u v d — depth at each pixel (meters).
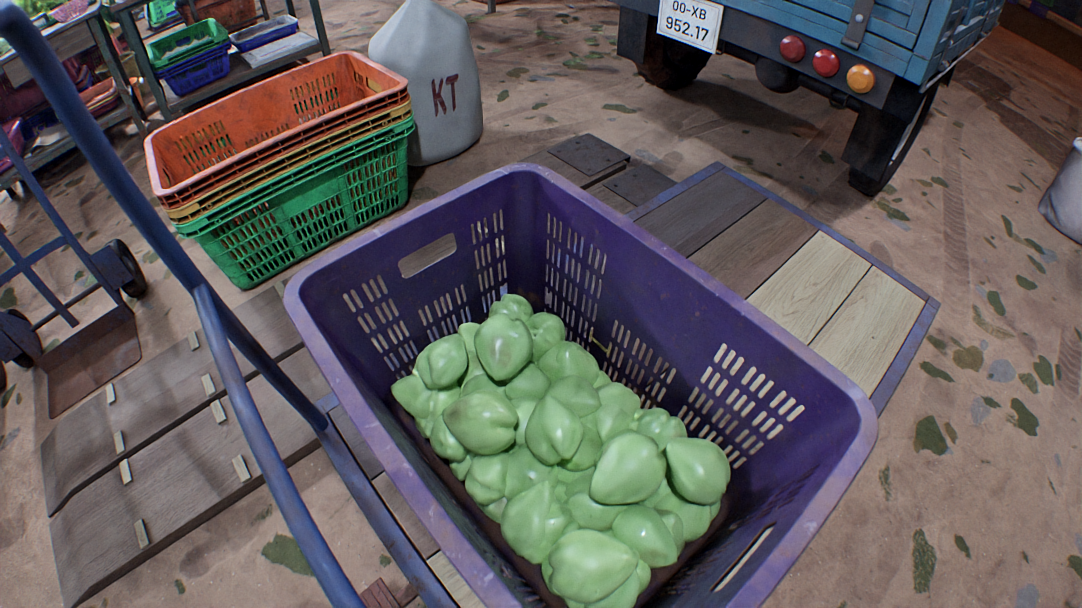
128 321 1.231
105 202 1.674
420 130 1.535
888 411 1.029
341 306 0.634
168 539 0.817
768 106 2.033
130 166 1.864
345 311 0.642
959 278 1.323
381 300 0.674
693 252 1.047
